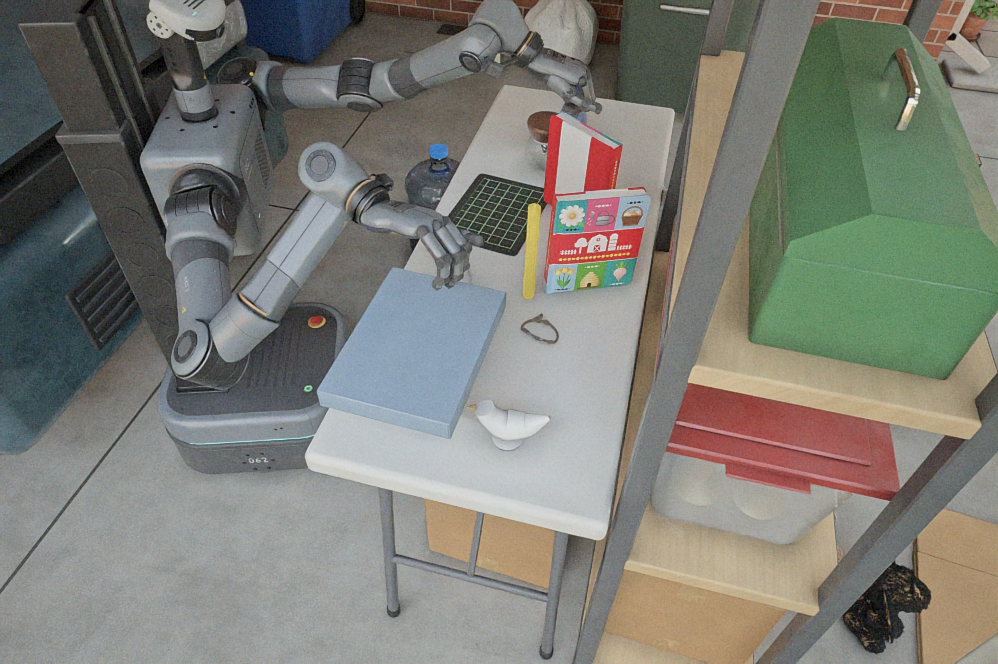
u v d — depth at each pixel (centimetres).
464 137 305.8
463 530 158.8
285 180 280.4
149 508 178.4
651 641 144.0
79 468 186.1
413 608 162.0
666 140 167.2
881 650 154.9
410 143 301.5
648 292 152.4
